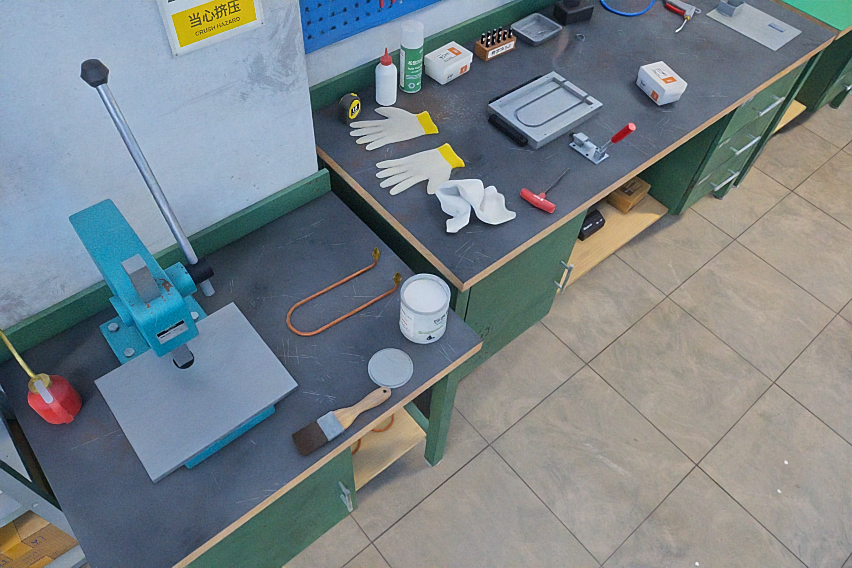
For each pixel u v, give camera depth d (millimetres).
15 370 1309
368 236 1585
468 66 1916
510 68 1950
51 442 1222
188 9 1108
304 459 1232
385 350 1386
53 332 1357
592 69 1973
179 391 1249
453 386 1602
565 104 1833
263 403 1244
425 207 1574
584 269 2312
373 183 1614
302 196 1613
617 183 1689
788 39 2146
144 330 997
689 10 2189
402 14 1763
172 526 1142
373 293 1480
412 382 1346
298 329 1410
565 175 1673
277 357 1364
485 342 1930
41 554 1651
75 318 1373
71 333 1370
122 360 1300
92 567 1092
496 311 1810
